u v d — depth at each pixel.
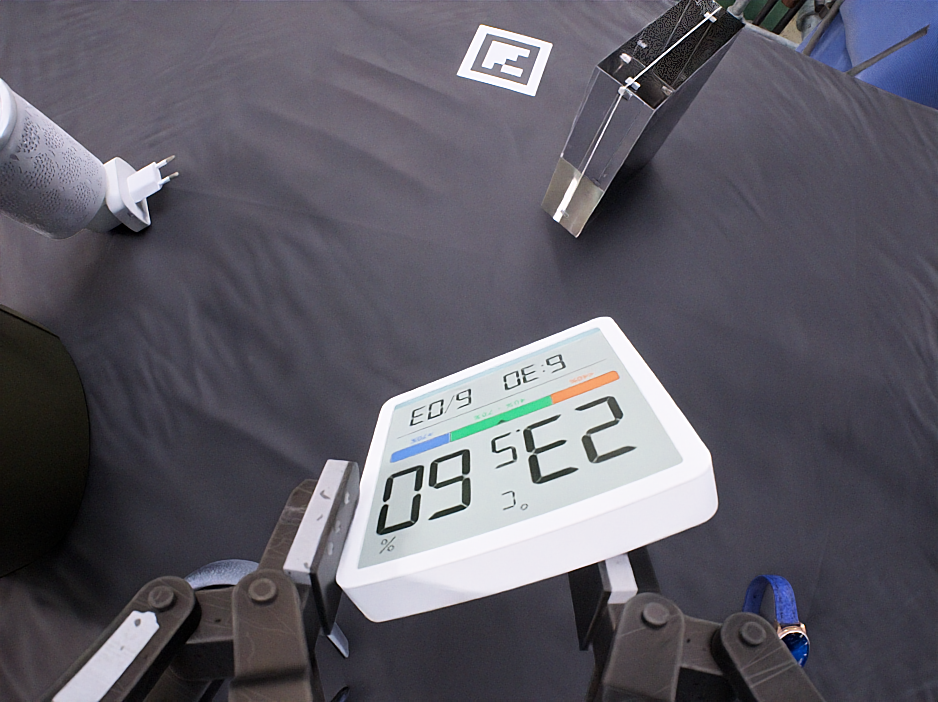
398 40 0.387
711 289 0.363
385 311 0.348
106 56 0.376
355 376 0.340
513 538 0.089
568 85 0.386
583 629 0.095
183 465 0.323
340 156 0.365
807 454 0.346
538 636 0.317
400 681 0.307
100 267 0.342
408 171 0.365
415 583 0.093
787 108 0.400
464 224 0.361
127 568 0.307
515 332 0.350
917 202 0.394
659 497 0.085
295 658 0.067
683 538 0.332
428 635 0.314
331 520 0.097
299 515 0.102
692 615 0.323
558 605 0.321
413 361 0.343
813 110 0.402
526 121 0.378
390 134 0.370
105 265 0.343
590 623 0.091
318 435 0.332
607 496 0.089
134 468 0.320
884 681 0.318
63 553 0.305
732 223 0.373
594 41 0.397
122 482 0.318
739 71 0.403
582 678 0.313
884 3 0.545
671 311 0.358
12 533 0.237
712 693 0.074
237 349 0.338
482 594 0.094
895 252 0.382
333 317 0.345
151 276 0.343
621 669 0.069
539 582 0.323
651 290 0.360
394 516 0.111
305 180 0.361
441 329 0.347
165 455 0.323
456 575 0.092
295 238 0.353
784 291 0.367
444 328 0.348
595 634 0.091
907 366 0.364
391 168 0.365
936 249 0.387
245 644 0.067
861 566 0.333
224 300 0.343
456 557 0.091
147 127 0.364
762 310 0.363
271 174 0.361
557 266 0.359
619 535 0.088
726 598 0.326
